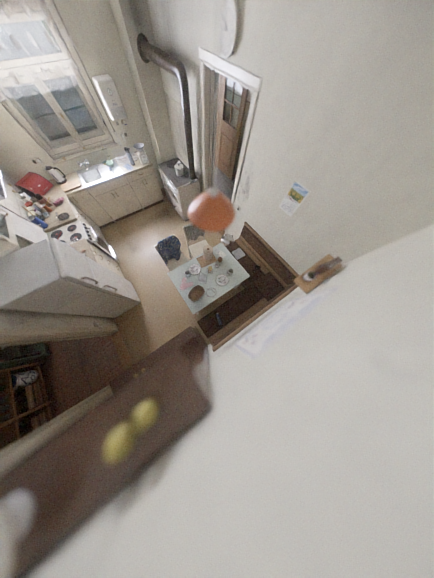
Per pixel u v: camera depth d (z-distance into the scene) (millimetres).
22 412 1796
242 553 186
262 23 909
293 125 1055
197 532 236
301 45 827
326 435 242
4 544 336
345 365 340
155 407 493
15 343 1113
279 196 1459
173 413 513
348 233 1133
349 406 258
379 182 860
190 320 2412
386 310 417
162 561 231
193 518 257
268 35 915
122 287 2065
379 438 200
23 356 1923
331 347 425
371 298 521
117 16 1569
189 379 553
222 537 212
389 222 915
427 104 628
